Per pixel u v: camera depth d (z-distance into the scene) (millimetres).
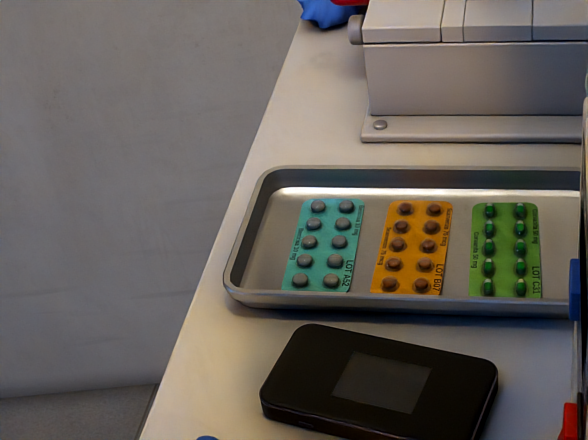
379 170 771
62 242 1714
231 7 1463
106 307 1803
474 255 707
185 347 681
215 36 1490
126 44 1495
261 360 663
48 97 1546
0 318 1814
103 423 1857
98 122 1574
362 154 826
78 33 1482
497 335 653
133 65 1516
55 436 1846
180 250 1728
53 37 1485
